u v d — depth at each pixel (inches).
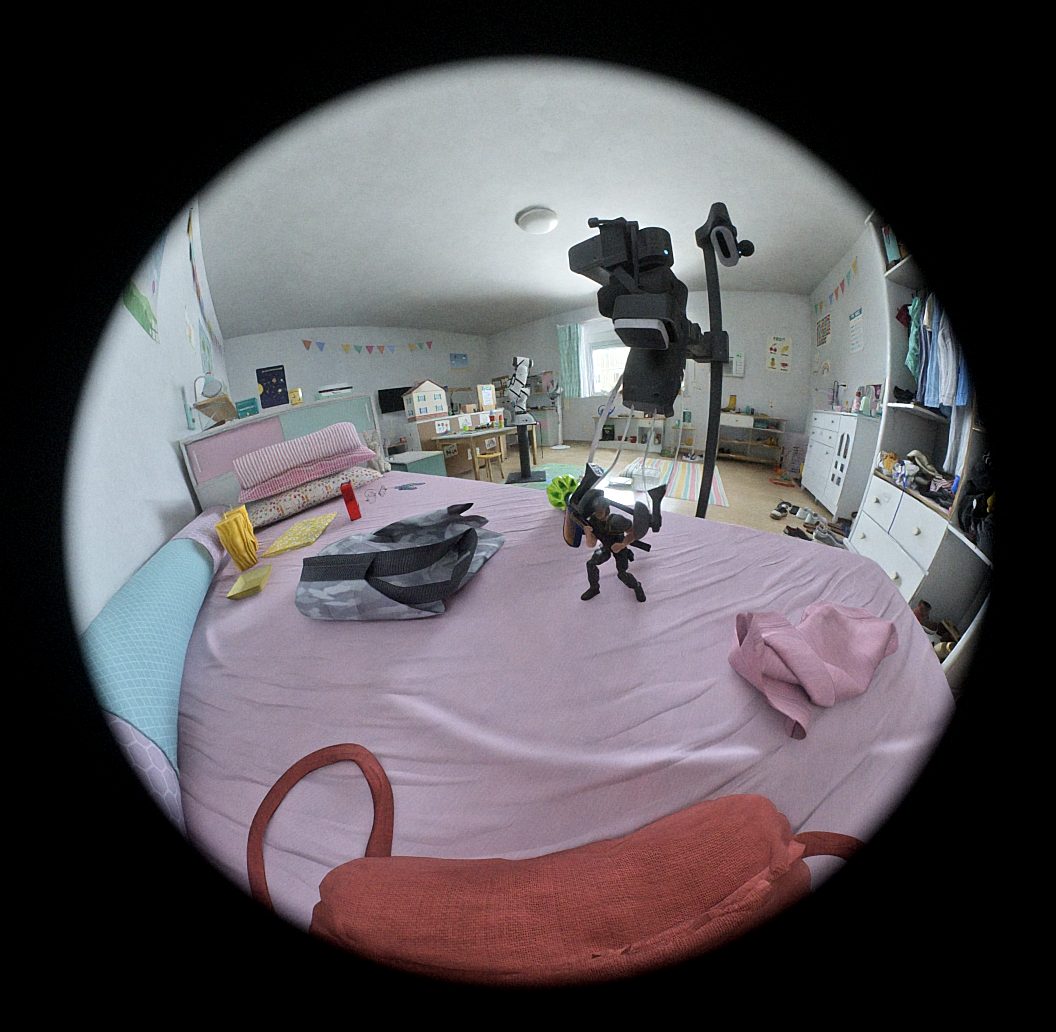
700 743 4.96
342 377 122.58
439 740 5.85
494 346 203.07
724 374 110.97
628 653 8.45
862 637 4.93
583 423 187.23
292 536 20.40
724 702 5.81
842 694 3.70
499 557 15.29
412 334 149.98
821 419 57.23
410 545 15.13
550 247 74.33
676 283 7.15
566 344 151.66
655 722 5.90
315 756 4.66
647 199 40.58
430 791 4.50
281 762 4.13
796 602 8.36
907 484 17.49
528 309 146.76
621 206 46.20
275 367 89.01
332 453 29.34
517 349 191.62
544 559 14.80
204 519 15.59
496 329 185.12
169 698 3.05
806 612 7.54
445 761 5.33
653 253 6.33
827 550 10.97
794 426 99.12
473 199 43.07
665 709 6.20
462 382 197.88
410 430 108.72
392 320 126.16
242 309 50.51
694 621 9.13
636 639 8.96
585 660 8.45
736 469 107.81
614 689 7.22
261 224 21.00
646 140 18.15
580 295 125.18
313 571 10.16
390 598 9.78
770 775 3.25
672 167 24.96
